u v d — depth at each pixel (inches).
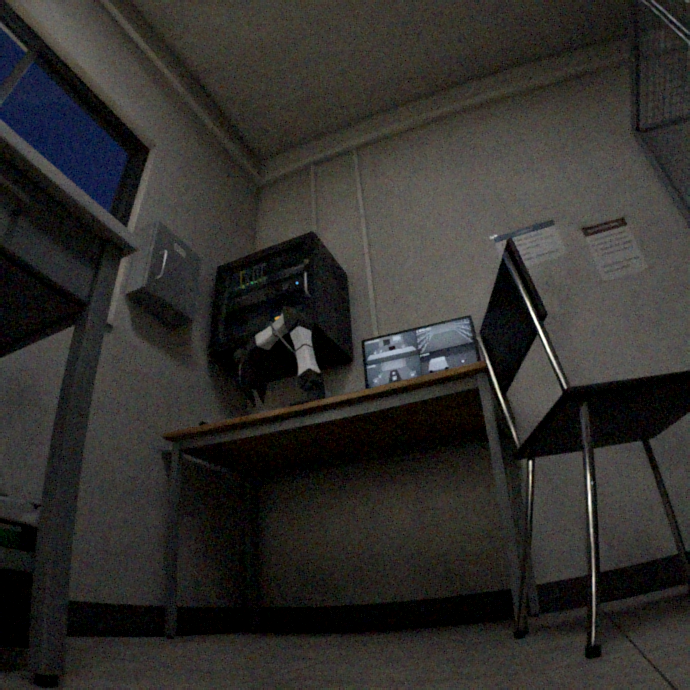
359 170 111.82
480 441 72.45
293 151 127.07
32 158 26.89
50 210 29.10
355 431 68.63
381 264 96.37
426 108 112.84
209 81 107.79
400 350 76.21
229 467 78.26
